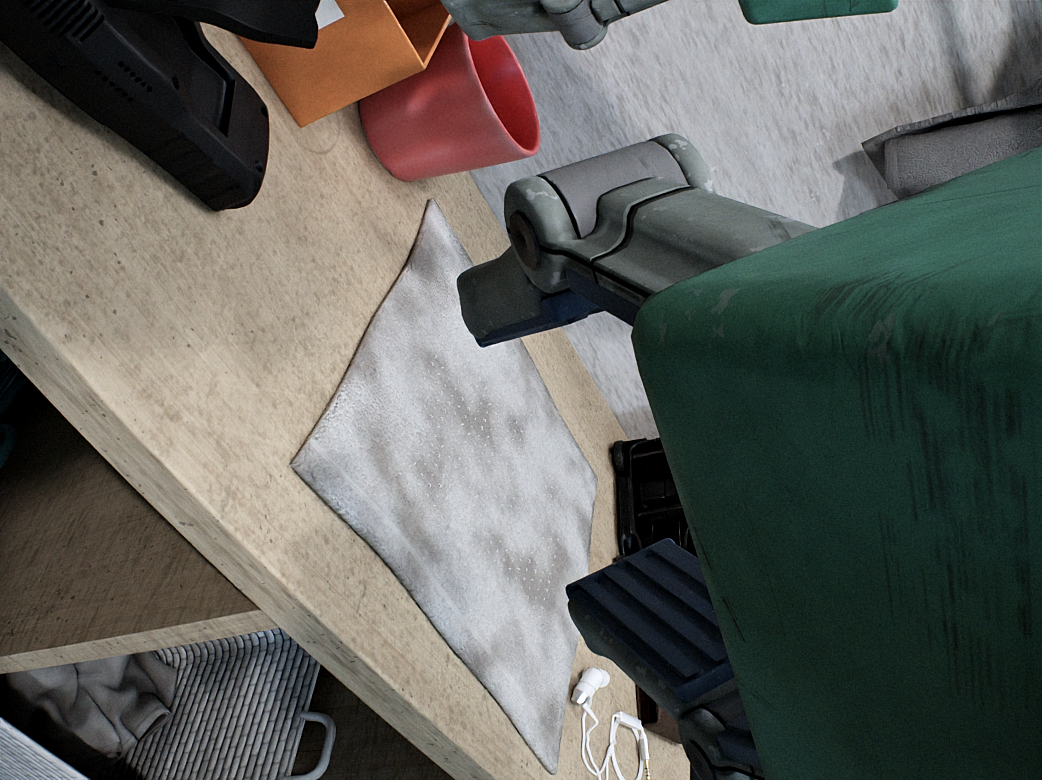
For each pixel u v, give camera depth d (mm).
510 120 690
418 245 659
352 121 632
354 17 515
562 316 123
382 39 523
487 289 144
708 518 64
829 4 275
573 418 857
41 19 334
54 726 976
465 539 600
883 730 52
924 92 709
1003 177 64
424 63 535
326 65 537
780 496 54
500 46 672
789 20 286
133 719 1093
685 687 133
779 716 65
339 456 498
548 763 606
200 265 445
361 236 599
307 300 523
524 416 745
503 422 706
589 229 113
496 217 832
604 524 851
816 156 759
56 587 605
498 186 811
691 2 686
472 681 562
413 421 583
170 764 1098
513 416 726
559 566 720
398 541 526
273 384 472
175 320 418
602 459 897
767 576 59
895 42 685
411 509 549
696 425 61
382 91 632
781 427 51
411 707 501
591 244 110
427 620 538
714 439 59
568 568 733
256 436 448
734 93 731
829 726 58
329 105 554
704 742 128
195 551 557
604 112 755
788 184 780
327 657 475
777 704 65
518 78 686
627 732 758
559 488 767
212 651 1222
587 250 108
